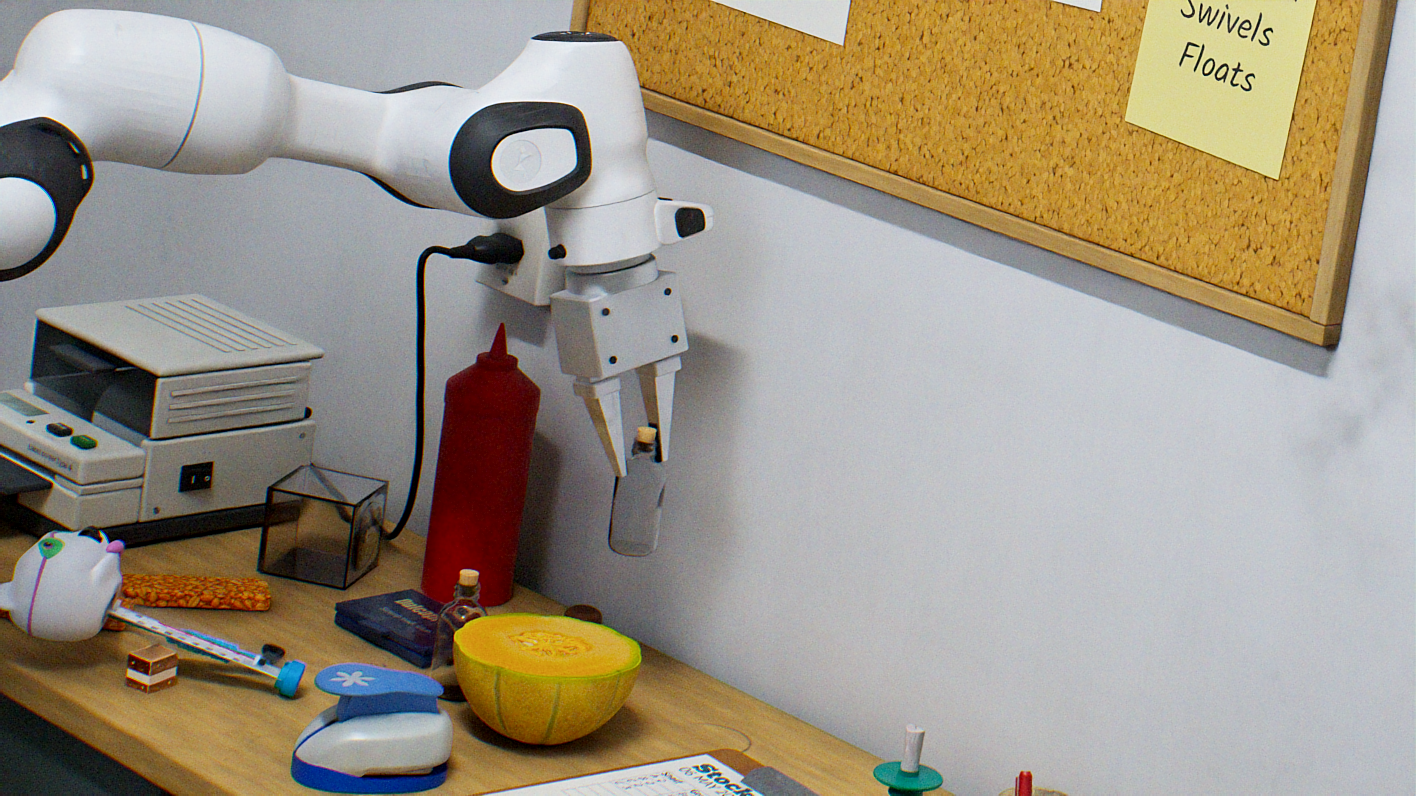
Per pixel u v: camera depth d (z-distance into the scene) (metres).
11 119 2.471
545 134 2.711
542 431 3.121
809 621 2.922
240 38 2.592
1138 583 2.704
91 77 2.499
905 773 2.499
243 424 3.108
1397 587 2.555
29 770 2.773
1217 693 2.659
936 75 2.801
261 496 3.141
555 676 2.707
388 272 3.247
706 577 2.996
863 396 2.879
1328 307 2.562
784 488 2.937
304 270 3.323
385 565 3.108
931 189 2.801
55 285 3.570
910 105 2.819
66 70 2.494
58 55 2.496
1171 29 2.652
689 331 3.004
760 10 2.920
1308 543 2.604
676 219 2.816
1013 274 2.777
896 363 2.856
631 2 3.017
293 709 2.755
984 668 2.803
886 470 2.865
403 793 2.632
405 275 3.233
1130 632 2.710
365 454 3.272
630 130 2.770
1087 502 2.734
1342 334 2.581
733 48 2.942
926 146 2.809
